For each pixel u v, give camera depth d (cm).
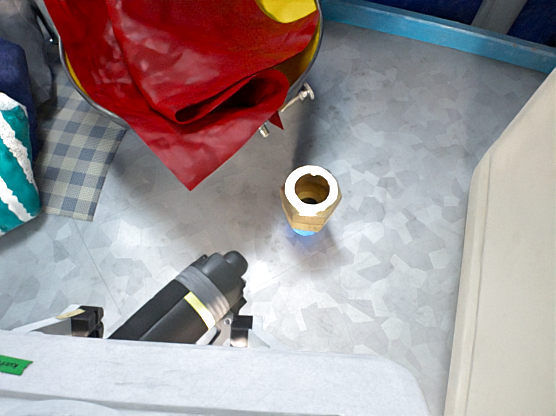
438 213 36.4
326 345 32.4
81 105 39.9
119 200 36.5
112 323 32.8
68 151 38.1
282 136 39.0
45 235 35.3
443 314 33.3
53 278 34.0
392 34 43.5
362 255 35.0
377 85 41.1
